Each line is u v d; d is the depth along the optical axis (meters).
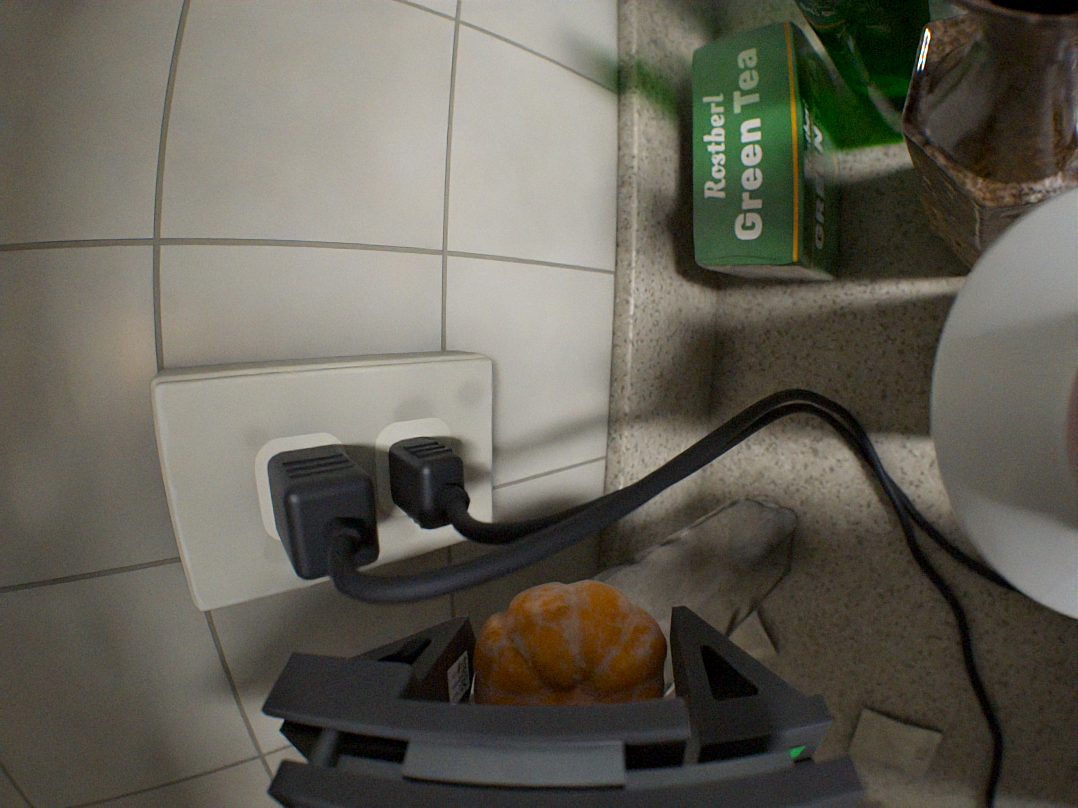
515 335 0.211
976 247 0.131
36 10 0.065
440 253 0.179
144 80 0.095
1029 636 0.158
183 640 0.128
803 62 0.178
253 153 0.125
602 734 0.068
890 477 0.225
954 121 0.085
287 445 0.123
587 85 0.215
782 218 0.195
